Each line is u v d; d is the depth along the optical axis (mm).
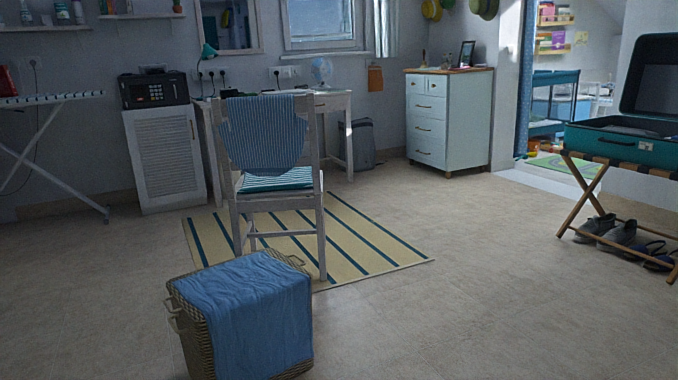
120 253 2588
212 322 1258
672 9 2306
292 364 1477
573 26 4912
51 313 2009
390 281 2119
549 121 4493
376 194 3359
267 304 1355
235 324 1312
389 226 2758
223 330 1288
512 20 3423
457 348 1634
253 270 1518
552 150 4223
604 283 2002
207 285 1436
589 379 1453
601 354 1563
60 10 2873
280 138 1863
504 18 3387
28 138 3117
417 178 3697
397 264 2268
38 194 3232
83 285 2243
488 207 2977
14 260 2574
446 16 3925
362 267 2257
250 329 1347
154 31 3261
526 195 3162
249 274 1492
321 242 2085
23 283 2298
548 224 2658
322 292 2057
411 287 2057
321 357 1626
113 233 2891
